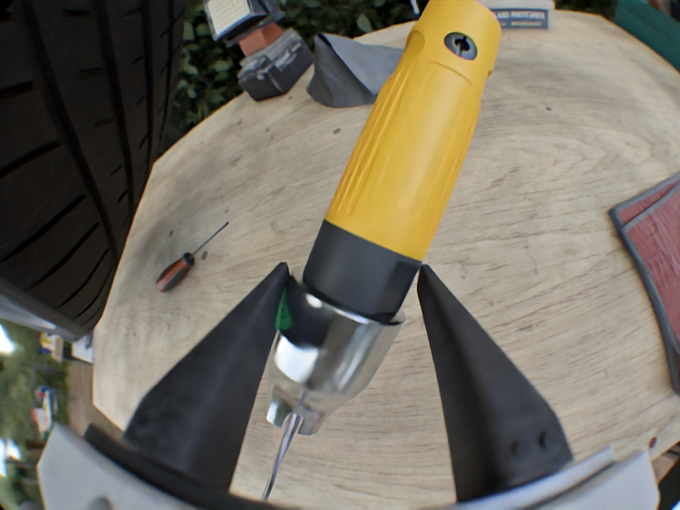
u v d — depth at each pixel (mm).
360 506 120
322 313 76
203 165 383
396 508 111
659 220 87
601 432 76
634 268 99
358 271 77
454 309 69
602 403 84
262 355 70
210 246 278
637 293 93
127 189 145
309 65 375
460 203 176
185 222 332
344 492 128
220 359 52
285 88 352
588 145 140
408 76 69
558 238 135
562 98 164
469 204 173
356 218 76
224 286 243
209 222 299
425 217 76
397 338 160
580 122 149
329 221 84
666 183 87
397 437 134
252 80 332
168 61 125
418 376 145
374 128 76
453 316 66
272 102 369
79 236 82
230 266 249
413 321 160
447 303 72
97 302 124
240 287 232
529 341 124
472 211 170
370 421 145
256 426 173
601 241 118
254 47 303
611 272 109
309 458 148
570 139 150
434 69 64
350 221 77
